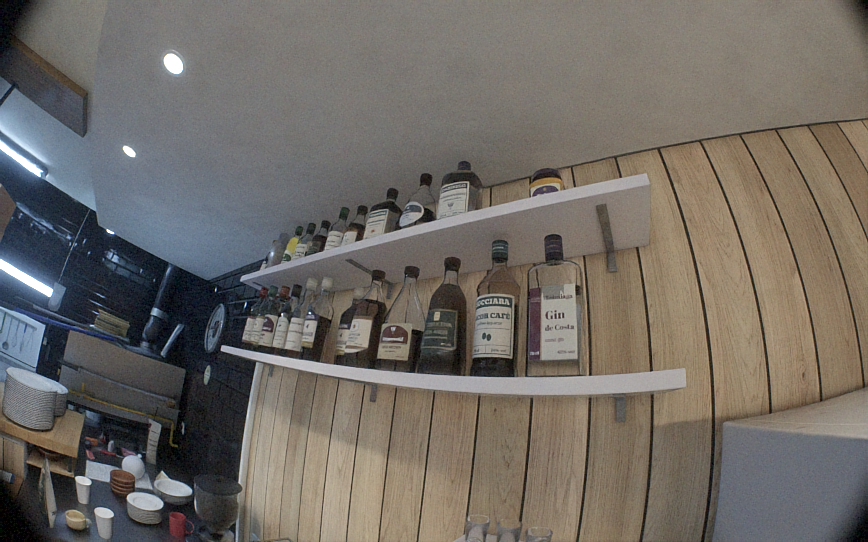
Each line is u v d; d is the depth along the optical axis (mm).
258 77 578
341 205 1073
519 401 606
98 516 413
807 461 108
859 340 226
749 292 422
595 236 582
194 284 2615
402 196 995
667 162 624
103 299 2071
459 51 523
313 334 788
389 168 874
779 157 442
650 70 471
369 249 746
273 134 757
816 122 374
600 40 446
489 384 437
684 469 372
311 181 953
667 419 432
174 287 2142
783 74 334
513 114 654
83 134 817
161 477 1114
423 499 606
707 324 457
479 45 506
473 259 738
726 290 454
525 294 705
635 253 596
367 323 682
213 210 1169
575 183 751
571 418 534
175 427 1592
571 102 595
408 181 922
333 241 962
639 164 667
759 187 463
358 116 699
